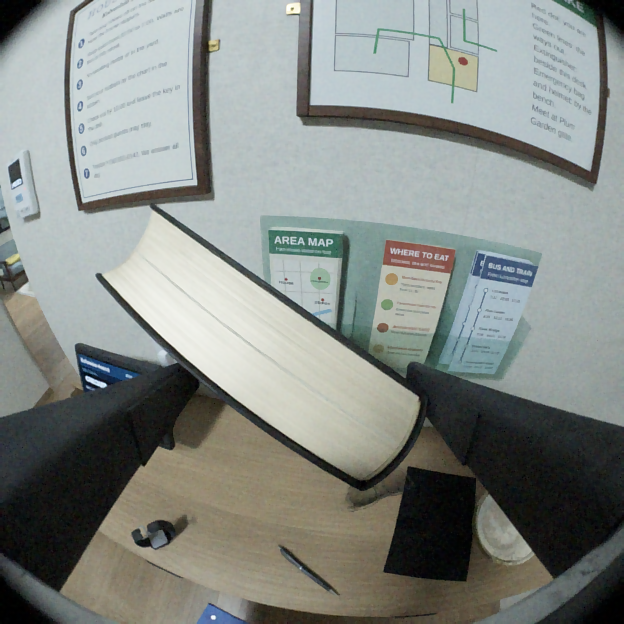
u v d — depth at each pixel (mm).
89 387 445
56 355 1702
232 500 432
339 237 348
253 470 493
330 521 409
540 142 228
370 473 91
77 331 628
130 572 633
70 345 689
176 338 99
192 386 105
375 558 343
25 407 1097
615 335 360
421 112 250
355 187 328
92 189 357
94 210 392
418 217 336
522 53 164
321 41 215
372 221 351
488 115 231
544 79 174
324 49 221
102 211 392
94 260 462
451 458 508
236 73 254
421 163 295
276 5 191
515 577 248
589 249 292
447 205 319
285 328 102
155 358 605
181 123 290
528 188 276
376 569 324
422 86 231
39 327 1993
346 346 103
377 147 294
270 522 402
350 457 92
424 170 299
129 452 55
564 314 367
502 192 290
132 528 337
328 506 435
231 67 249
